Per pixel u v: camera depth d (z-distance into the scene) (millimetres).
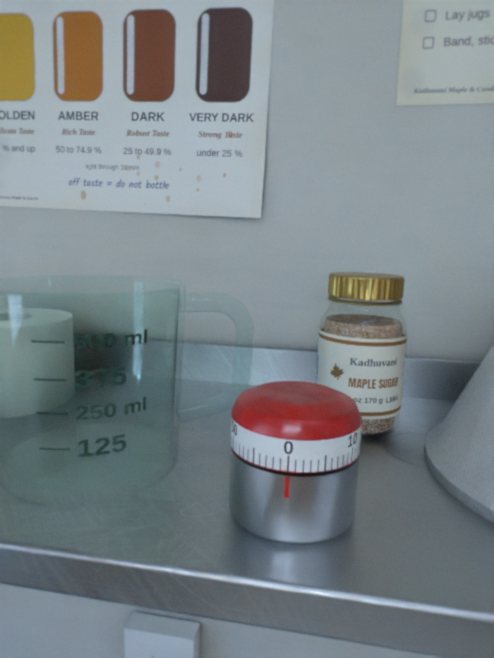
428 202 414
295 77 417
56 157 465
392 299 332
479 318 423
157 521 239
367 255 431
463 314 424
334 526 224
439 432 321
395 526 240
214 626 523
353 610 194
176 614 529
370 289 328
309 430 212
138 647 513
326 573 205
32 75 457
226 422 368
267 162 433
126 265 472
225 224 448
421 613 189
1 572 222
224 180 439
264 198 438
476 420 281
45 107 459
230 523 239
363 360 331
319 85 414
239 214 439
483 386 289
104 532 229
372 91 408
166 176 449
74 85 451
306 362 450
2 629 576
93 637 554
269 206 439
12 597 565
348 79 410
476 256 415
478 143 400
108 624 547
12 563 220
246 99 426
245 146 432
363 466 303
